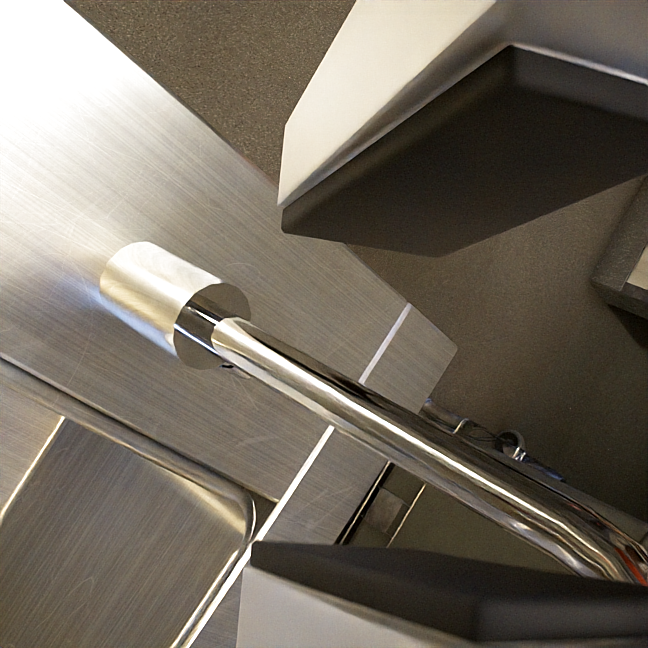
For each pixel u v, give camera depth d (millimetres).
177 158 560
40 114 498
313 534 738
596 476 2946
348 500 751
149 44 1546
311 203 66
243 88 1688
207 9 1592
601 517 348
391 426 410
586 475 2901
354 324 694
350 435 430
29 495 843
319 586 54
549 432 2675
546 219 2357
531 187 57
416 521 1982
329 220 68
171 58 1580
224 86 1662
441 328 2227
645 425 3057
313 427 701
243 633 65
